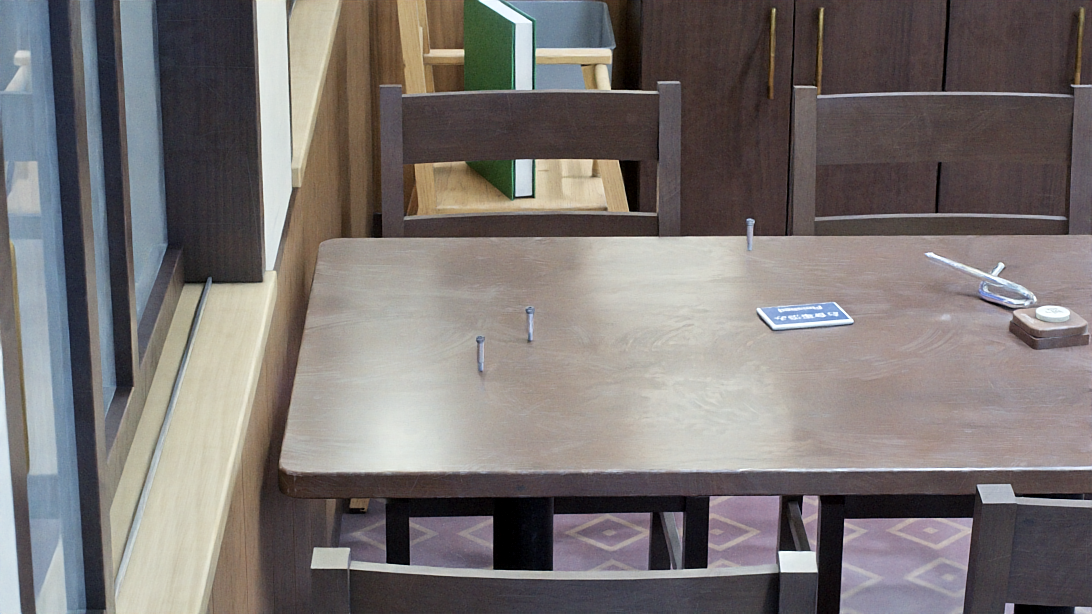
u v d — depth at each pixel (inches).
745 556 165.94
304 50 149.68
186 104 108.30
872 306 127.12
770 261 133.58
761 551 166.66
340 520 169.15
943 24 197.61
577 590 88.47
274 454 116.48
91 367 72.96
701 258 134.00
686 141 200.30
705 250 135.24
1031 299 126.72
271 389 115.02
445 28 215.99
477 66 172.94
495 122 149.32
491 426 112.35
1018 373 118.58
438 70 217.21
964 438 111.25
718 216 202.44
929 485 108.38
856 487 108.34
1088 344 122.19
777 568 89.19
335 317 125.37
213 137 108.81
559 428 112.16
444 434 111.47
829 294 128.78
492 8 169.81
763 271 132.08
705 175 201.27
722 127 199.98
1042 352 121.16
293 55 148.56
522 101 149.04
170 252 109.35
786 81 198.85
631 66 209.62
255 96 108.27
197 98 108.22
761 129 200.11
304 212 136.67
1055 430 112.13
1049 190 202.36
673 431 111.88
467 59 174.75
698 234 202.91
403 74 217.25
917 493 108.51
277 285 118.63
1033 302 126.69
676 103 148.88
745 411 114.08
